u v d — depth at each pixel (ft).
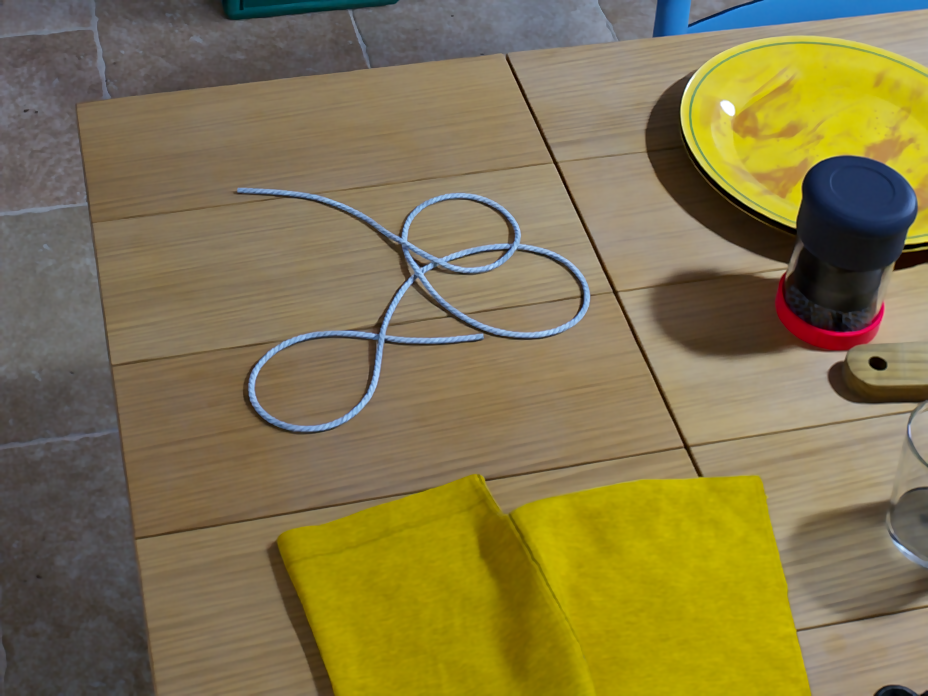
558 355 4.145
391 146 4.736
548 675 3.405
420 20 9.401
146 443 3.890
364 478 3.833
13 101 8.683
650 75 5.038
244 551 3.669
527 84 4.976
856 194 4.037
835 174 4.091
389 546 3.683
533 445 3.924
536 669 3.421
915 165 4.698
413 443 3.917
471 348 4.153
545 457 3.898
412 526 3.723
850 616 3.597
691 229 4.519
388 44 9.214
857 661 3.512
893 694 3.398
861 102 4.909
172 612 3.544
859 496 3.848
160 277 4.306
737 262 4.428
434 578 3.622
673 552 3.696
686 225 4.531
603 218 4.537
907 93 4.911
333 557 3.649
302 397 4.013
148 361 4.085
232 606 3.561
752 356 4.170
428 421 3.969
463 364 4.112
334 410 3.985
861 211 3.988
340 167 4.659
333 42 9.206
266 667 3.451
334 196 4.567
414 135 4.777
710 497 3.796
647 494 3.761
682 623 3.558
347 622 3.524
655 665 3.478
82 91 8.773
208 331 4.167
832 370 4.146
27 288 7.654
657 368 4.124
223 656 3.468
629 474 3.868
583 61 5.076
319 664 3.461
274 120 4.807
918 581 3.674
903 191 4.051
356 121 4.816
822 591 3.643
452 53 9.178
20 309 7.551
